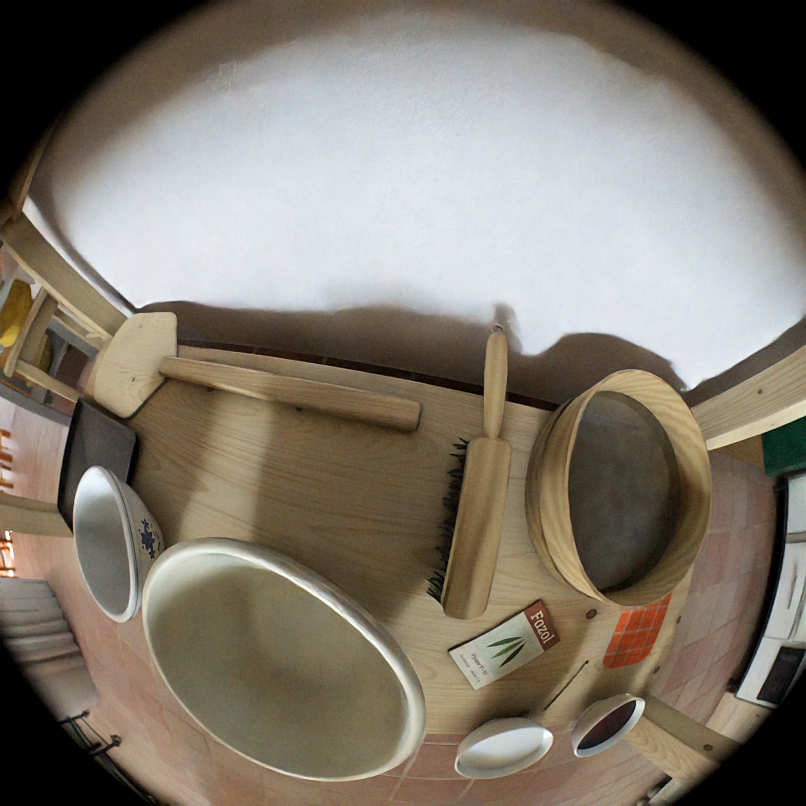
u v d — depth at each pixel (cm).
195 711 8.8
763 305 9.8
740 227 6.2
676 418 25.6
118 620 12.4
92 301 27.4
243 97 7.5
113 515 22.8
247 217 21.8
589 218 15.8
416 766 25.2
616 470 29.3
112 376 33.0
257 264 29.9
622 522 24.9
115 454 28.9
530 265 23.5
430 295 32.1
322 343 50.2
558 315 29.1
